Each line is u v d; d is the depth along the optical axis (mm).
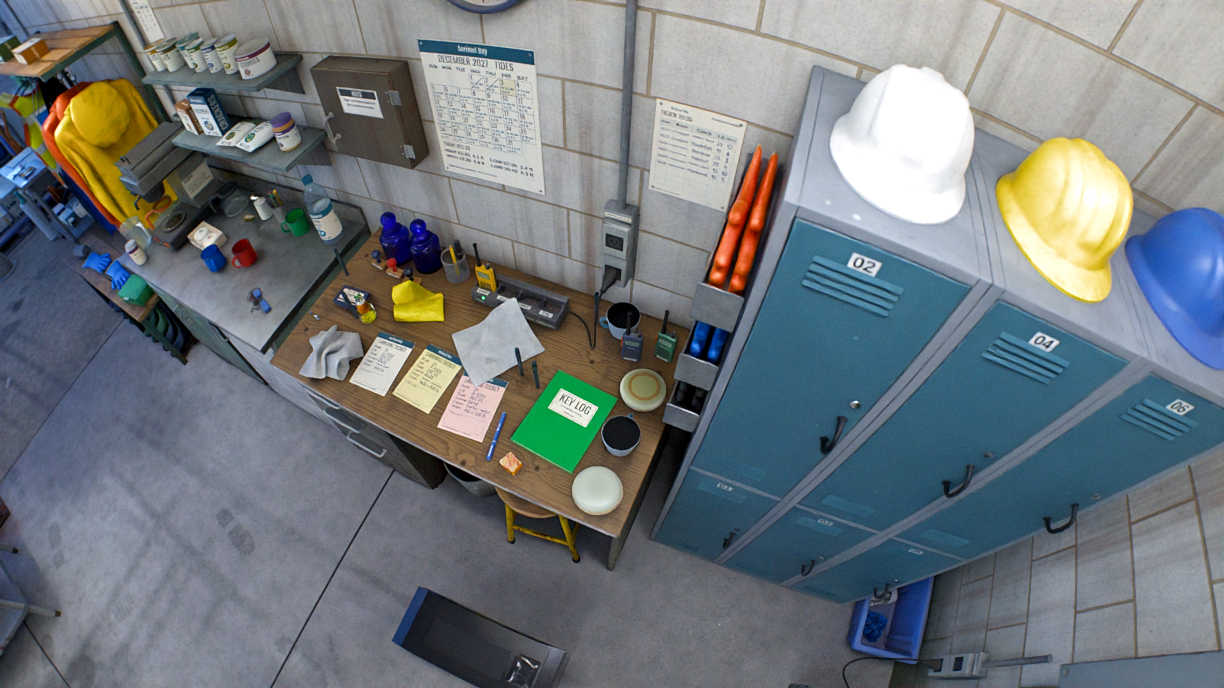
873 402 815
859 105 620
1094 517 998
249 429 2340
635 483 1343
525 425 1415
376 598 1921
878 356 728
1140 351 474
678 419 1162
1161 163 585
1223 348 456
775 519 1379
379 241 1842
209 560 1938
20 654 1511
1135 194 652
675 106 1035
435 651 1386
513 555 2055
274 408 2414
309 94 1438
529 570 2020
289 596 1889
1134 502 870
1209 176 543
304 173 1821
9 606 1397
